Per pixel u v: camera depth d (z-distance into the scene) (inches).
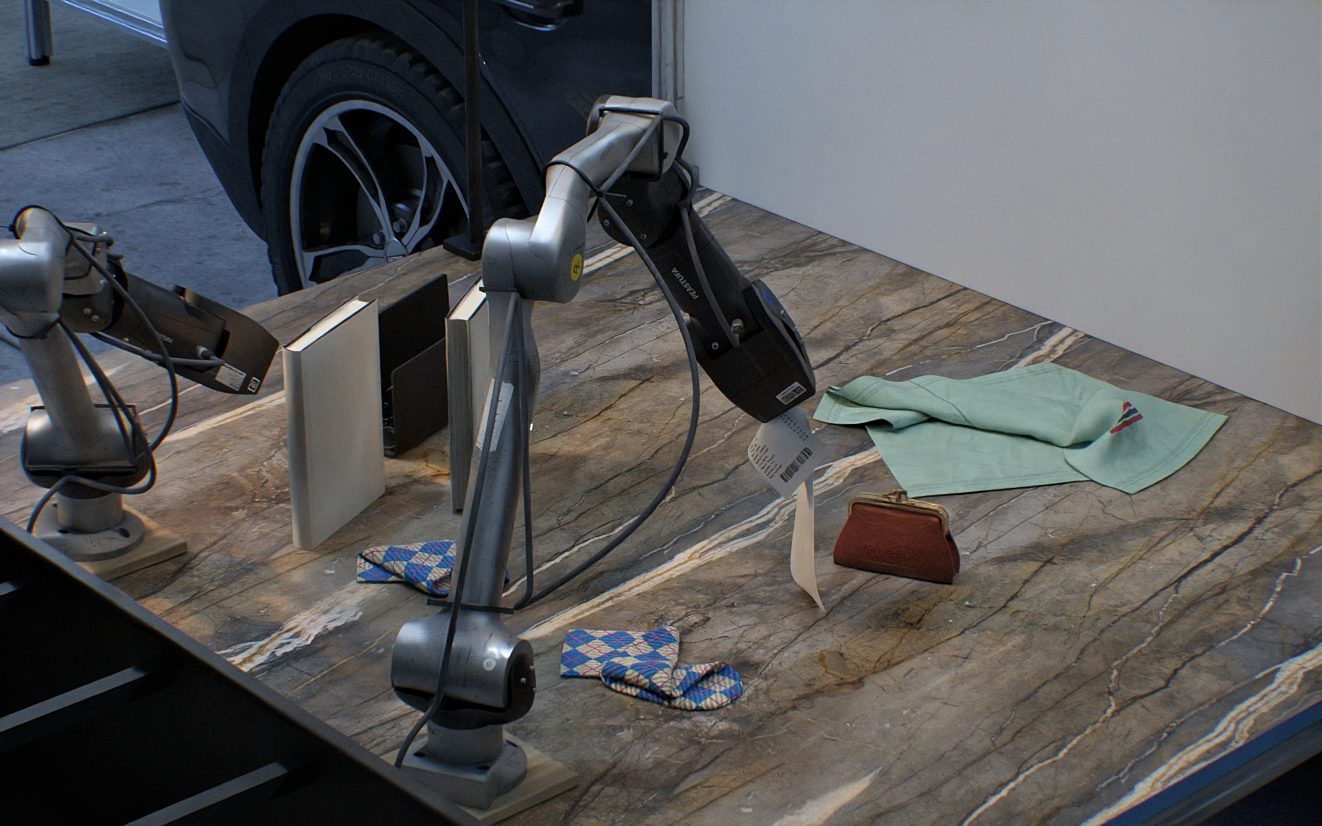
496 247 104.67
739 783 107.15
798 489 119.74
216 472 129.58
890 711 111.58
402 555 121.06
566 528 124.88
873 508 120.65
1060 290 143.10
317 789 15.19
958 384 135.27
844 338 142.22
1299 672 113.89
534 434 132.93
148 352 121.33
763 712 111.57
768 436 117.48
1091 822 104.67
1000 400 134.17
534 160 184.75
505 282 104.70
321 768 15.10
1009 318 144.32
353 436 124.51
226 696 15.62
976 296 146.73
